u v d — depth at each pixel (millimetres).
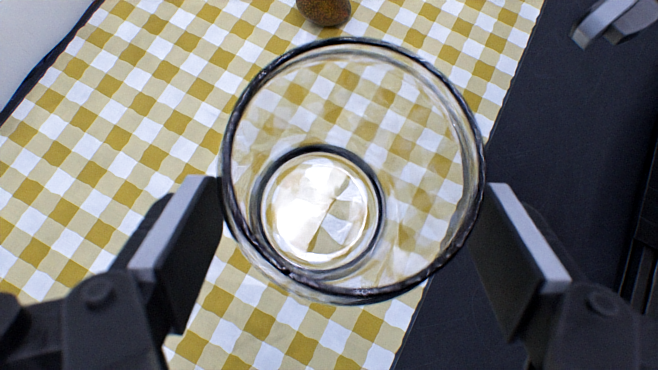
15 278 480
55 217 506
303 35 612
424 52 616
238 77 583
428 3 646
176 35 599
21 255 489
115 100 561
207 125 557
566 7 664
